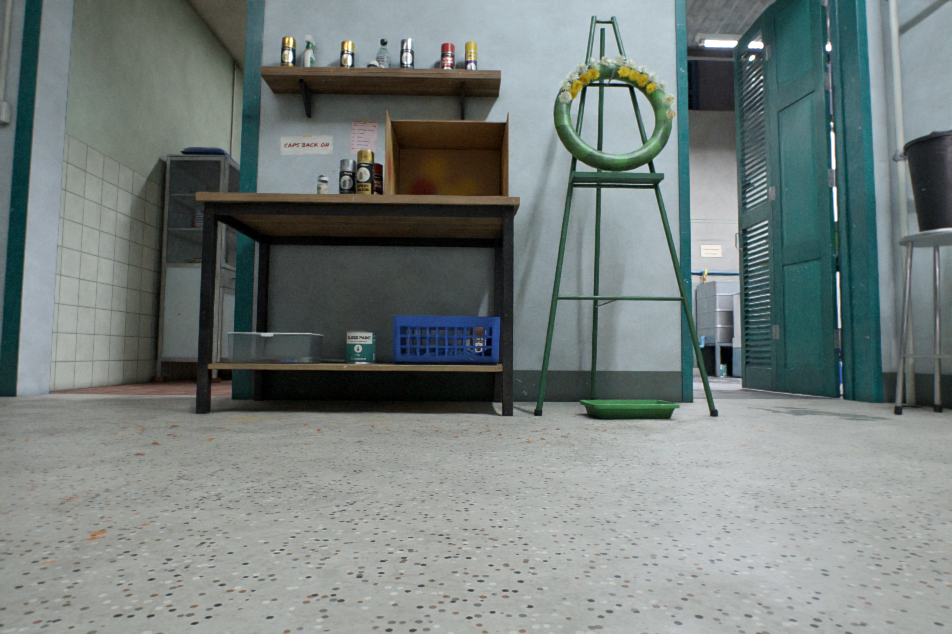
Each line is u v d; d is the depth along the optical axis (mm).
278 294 2559
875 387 2592
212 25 4578
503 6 2674
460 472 1021
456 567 566
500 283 2528
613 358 2579
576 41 2672
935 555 601
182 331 3860
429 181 2503
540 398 1981
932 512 768
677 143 2652
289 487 893
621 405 1863
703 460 1152
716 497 852
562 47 2668
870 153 2664
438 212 1992
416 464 1091
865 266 2647
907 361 2404
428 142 2442
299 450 1231
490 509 779
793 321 3095
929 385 2420
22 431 1454
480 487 907
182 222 3910
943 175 1988
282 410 2068
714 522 724
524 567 567
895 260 2628
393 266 2581
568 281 2597
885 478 985
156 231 3864
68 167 2983
